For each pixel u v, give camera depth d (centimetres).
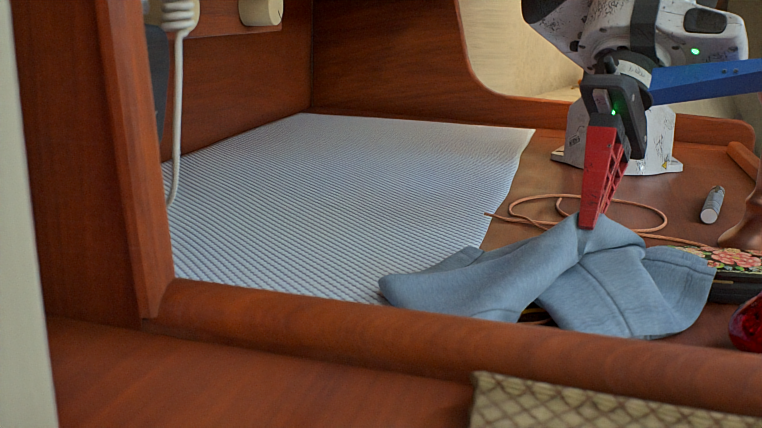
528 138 121.6
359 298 54.4
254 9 63.2
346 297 54.5
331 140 114.8
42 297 41.1
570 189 89.5
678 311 51.9
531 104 133.5
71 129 37.4
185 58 100.9
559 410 30.7
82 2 35.2
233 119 117.4
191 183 86.3
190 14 39.3
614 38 56.1
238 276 58.0
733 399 32.0
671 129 99.1
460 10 135.8
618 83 51.3
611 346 34.0
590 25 57.3
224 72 112.7
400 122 133.7
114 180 37.5
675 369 32.8
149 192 37.8
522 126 134.8
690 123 123.2
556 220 76.4
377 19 141.3
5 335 24.5
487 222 74.2
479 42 141.1
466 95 138.0
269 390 34.1
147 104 37.4
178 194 81.3
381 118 137.6
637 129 55.7
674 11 54.0
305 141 113.5
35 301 24.8
